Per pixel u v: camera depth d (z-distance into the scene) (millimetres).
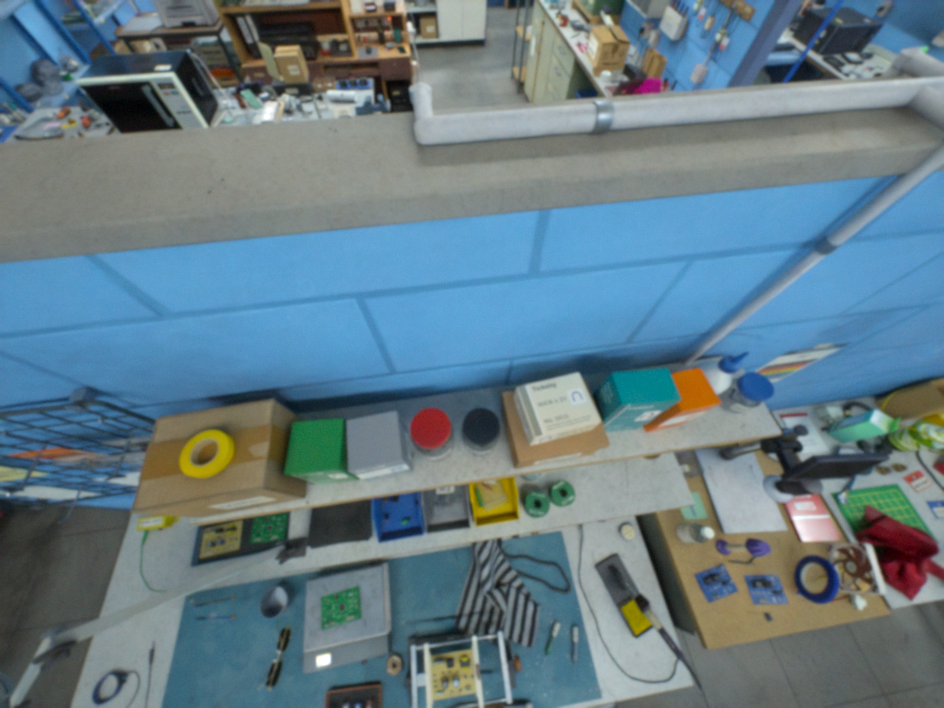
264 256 300
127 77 1830
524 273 371
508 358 550
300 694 900
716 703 1456
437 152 277
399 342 458
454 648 945
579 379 491
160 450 437
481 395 604
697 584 953
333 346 443
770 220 353
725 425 576
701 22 2032
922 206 367
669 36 2217
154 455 434
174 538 1081
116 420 493
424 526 768
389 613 969
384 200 255
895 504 1060
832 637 1565
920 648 1545
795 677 1497
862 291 520
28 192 253
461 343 484
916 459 1130
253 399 544
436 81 4249
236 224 254
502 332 474
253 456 433
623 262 378
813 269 446
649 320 503
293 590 1012
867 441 1160
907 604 938
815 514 1029
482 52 4659
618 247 355
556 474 841
